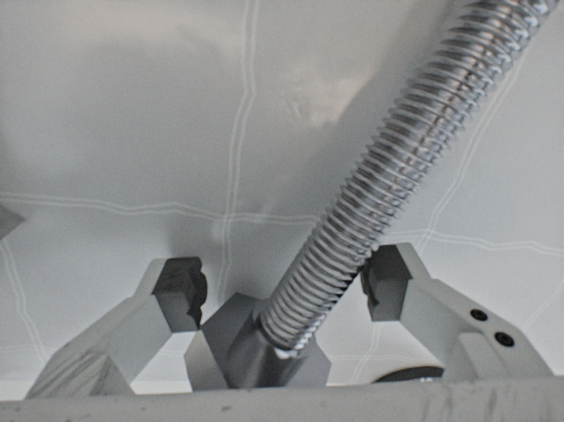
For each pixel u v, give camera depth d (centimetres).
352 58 7.8
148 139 8.4
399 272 8.2
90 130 8.2
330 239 7.8
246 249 10.6
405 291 8.2
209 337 9.0
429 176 7.1
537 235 11.4
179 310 8.6
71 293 11.0
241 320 10.3
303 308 8.5
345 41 7.6
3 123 7.9
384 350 14.3
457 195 10.2
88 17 6.9
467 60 6.2
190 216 9.8
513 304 13.3
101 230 9.8
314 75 7.9
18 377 13.2
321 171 9.3
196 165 8.9
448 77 6.3
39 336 12.0
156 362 13.4
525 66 8.2
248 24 7.2
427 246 11.2
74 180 8.9
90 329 7.4
